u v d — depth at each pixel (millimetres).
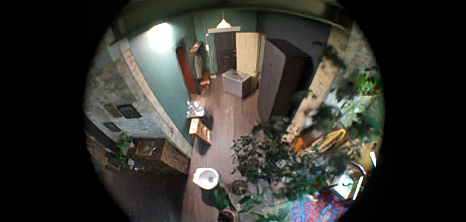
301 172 797
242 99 4302
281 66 1714
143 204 1857
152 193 2109
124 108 1225
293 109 2321
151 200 1978
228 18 3710
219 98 4394
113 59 741
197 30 3940
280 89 1998
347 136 2109
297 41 1776
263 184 2331
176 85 2374
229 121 3625
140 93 1235
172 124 2077
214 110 3975
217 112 3906
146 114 1388
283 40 2115
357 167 1534
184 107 2770
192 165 2695
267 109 2715
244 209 1488
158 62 1649
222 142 3135
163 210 1858
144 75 1307
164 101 1847
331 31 971
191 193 2218
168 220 1704
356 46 792
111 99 1089
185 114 2798
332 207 1615
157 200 2006
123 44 834
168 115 1953
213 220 1813
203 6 713
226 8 673
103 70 772
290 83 1905
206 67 5288
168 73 2015
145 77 1331
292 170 759
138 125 1566
